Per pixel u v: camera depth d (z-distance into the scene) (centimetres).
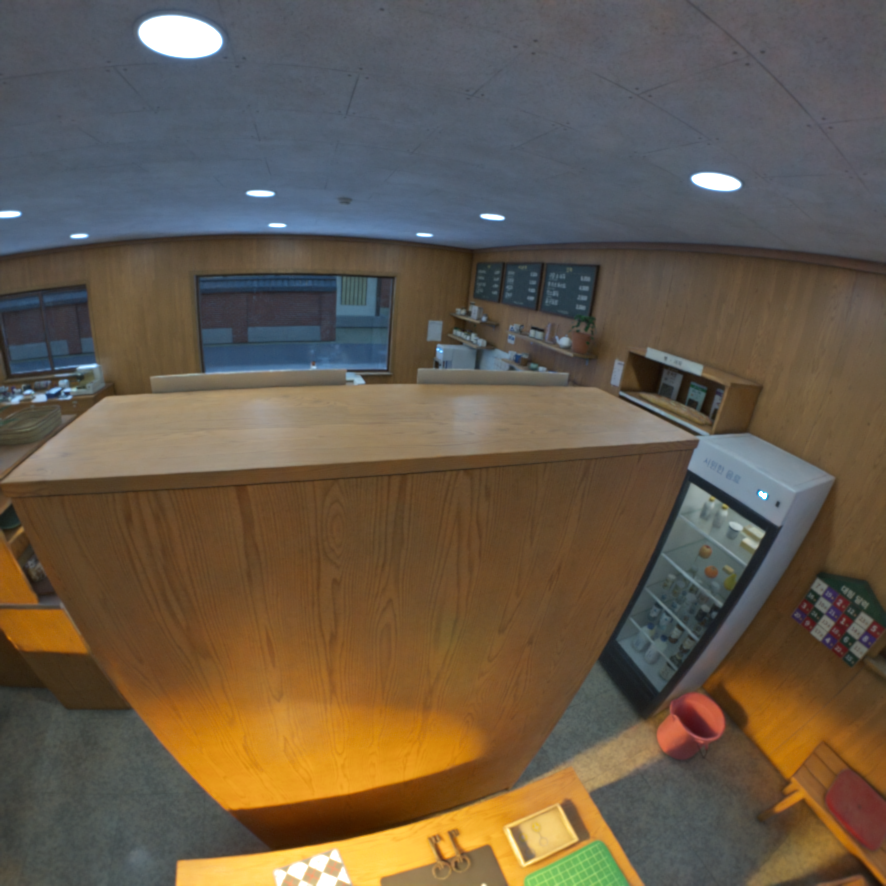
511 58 59.3
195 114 83.4
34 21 30.0
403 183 180.0
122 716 155.2
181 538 45.7
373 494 52.5
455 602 68.1
